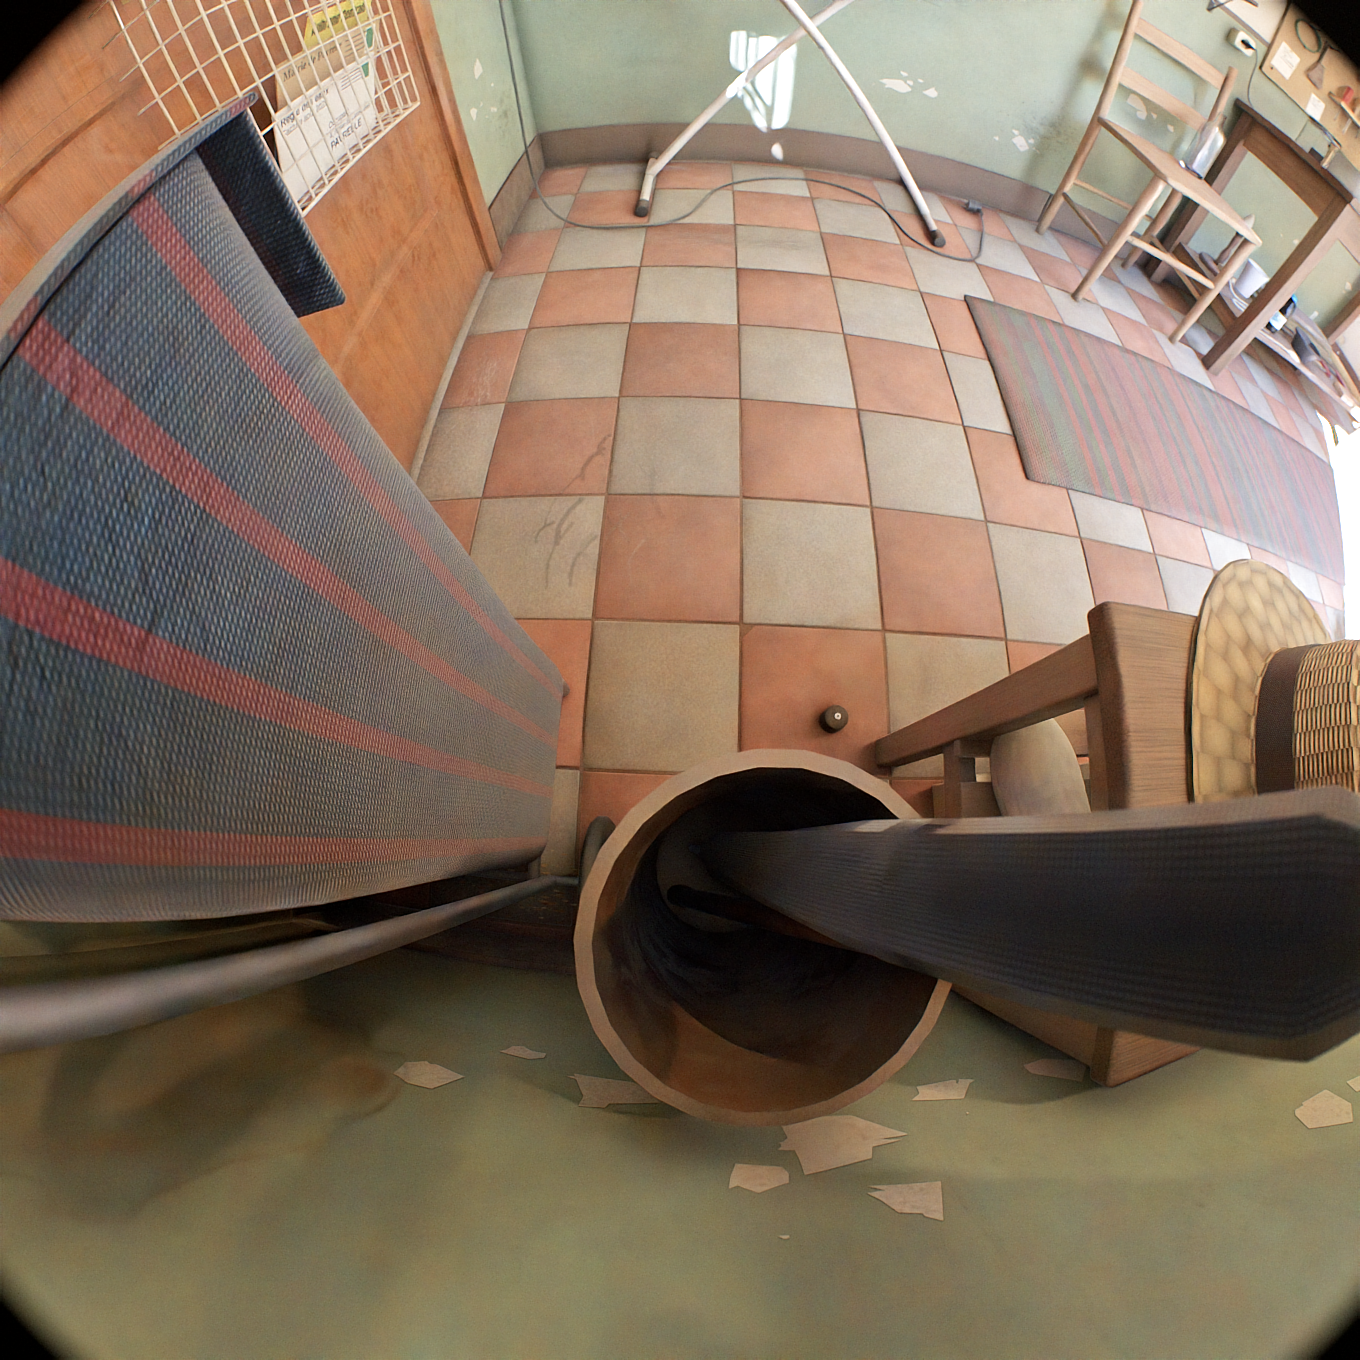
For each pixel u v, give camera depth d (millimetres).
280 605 149
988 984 128
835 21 585
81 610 72
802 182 1013
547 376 827
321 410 157
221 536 118
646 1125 228
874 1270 112
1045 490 774
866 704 690
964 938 127
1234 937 51
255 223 109
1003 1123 197
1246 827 59
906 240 949
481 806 347
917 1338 75
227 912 142
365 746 212
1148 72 375
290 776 160
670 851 630
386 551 218
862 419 800
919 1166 175
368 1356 53
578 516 757
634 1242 135
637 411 803
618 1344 82
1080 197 888
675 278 892
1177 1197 91
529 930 625
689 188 997
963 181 976
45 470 54
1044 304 911
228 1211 86
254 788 141
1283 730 190
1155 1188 103
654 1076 202
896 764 645
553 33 637
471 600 326
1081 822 115
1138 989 70
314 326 476
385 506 212
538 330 858
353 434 182
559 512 759
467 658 324
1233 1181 79
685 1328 91
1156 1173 112
